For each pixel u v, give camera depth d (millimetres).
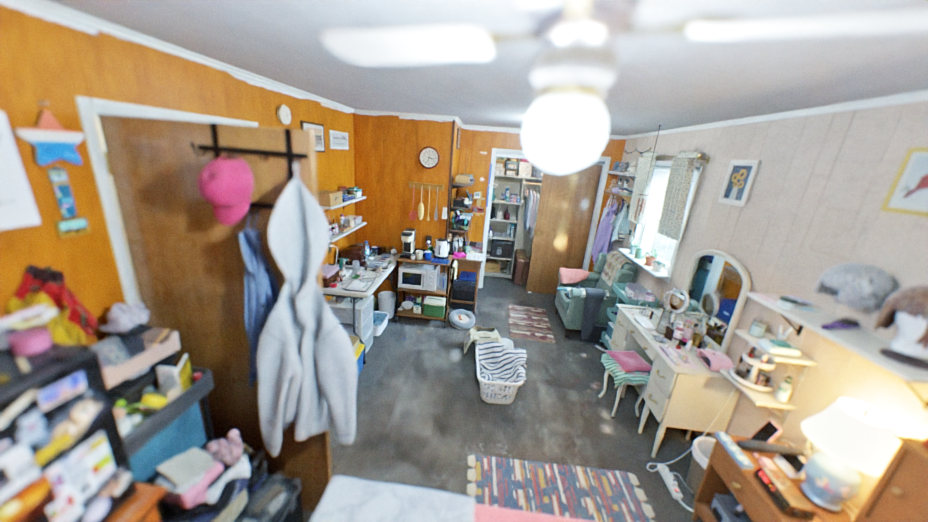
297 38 1274
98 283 1339
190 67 1646
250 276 1318
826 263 1660
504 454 2246
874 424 1259
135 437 1170
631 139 4095
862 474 1431
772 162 2033
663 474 2162
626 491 2054
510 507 1906
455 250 4295
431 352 3321
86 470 933
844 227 1595
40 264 1158
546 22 515
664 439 2477
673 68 1283
